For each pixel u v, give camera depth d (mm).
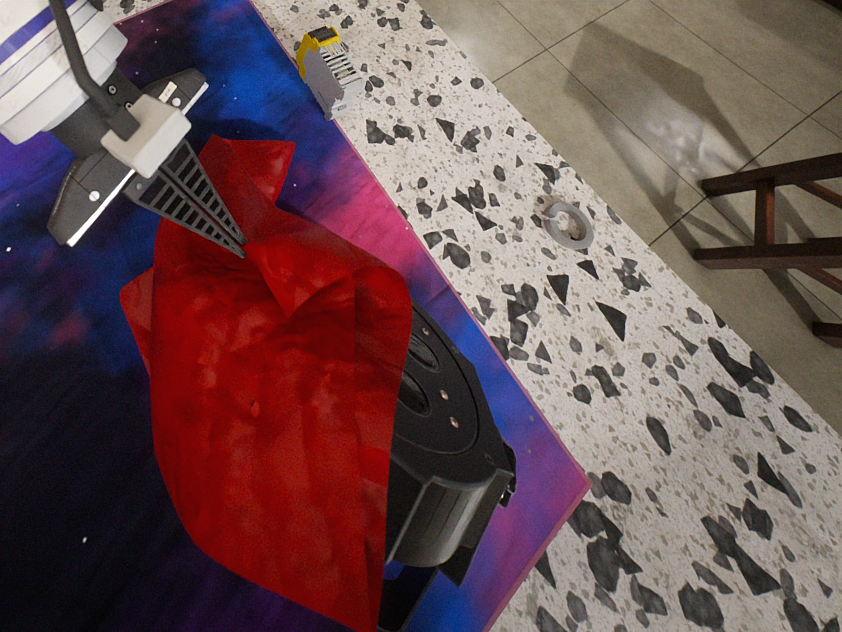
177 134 239
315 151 583
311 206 544
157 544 389
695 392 472
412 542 270
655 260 535
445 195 561
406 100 632
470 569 394
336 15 708
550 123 1553
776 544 421
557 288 511
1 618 368
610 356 481
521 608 387
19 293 477
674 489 432
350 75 547
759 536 423
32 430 421
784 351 1238
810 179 1237
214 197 328
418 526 269
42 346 454
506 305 498
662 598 398
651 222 1389
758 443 456
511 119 625
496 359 470
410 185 566
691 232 1382
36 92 243
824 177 1213
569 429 447
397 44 684
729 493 435
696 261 1334
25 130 252
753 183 1338
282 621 373
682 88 1665
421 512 268
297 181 560
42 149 563
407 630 376
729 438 455
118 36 290
